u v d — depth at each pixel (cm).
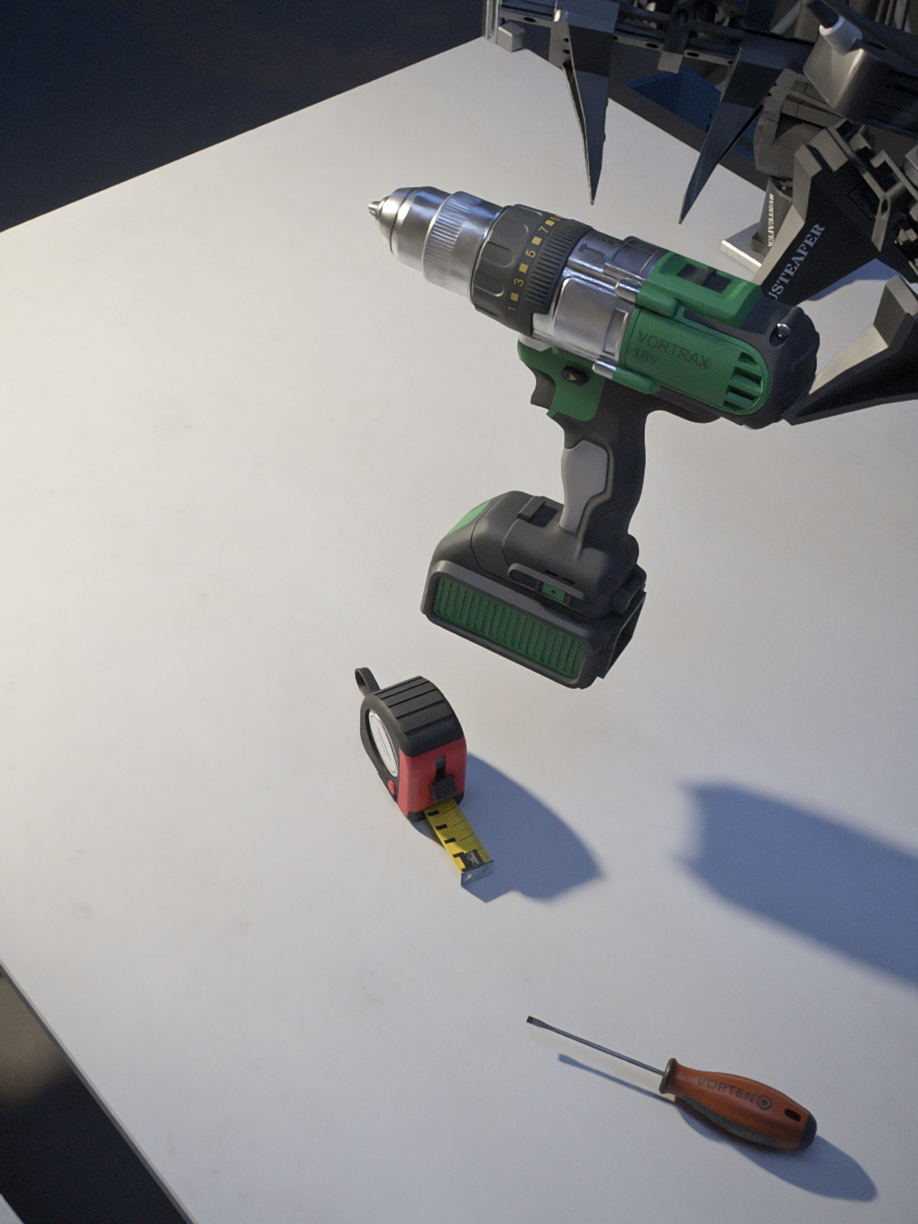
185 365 111.9
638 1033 78.7
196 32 308.2
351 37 309.0
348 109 135.4
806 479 106.3
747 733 91.7
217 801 87.2
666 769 89.7
